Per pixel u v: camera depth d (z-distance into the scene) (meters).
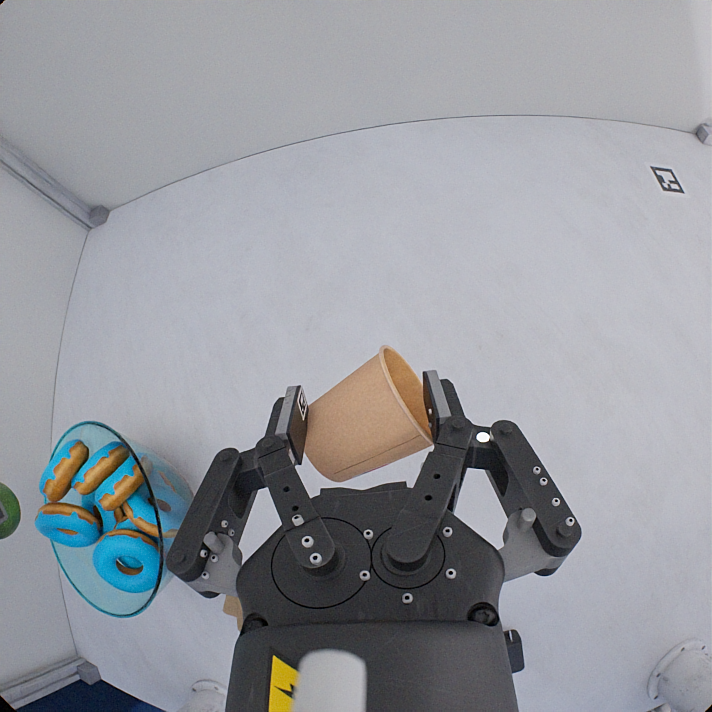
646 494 0.335
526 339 0.425
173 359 0.515
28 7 0.170
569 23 0.321
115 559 0.297
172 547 0.094
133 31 0.296
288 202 0.558
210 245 0.565
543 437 0.388
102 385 0.535
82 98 0.372
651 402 0.366
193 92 0.442
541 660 0.299
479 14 0.339
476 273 0.462
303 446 0.161
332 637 0.051
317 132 0.582
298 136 0.587
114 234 0.645
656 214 0.432
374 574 0.084
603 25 0.304
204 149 0.577
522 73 0.439
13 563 0.351
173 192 0.636
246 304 0.515
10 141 0.376
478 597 0.073
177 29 0.320
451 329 0.448
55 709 0.379
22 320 0.490
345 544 0.094
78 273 0.642
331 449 0.166
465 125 0.545
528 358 0.418
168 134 0.517
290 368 0.473
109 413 0.515
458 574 0.080
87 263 0.643
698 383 0.354
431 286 0.469
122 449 0.367
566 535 0.080
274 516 0.421
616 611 0.296
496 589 0.075
